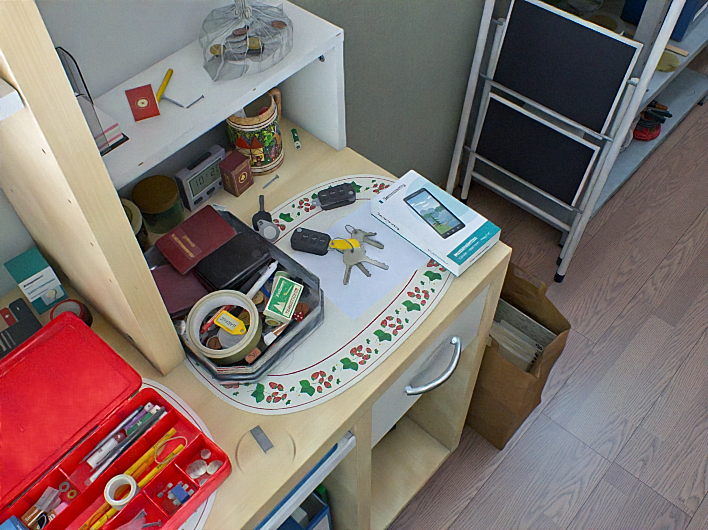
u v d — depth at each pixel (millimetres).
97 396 835
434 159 1918
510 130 1752
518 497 1533
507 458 1589
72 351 863
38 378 841
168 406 835
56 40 801
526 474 1564
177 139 836
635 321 1810
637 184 2114
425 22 1491
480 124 1832
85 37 828
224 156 1056
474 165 2054
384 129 1611
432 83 1667
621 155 2066
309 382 877
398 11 1391
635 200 2074
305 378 880
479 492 1542
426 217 997
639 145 2091
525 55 1599
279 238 1025
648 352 1752
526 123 1708
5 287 967
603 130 1560
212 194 1081
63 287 981
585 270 1916
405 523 1504
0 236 913
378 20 1355
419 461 1553
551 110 1623
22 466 783
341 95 1055
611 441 1608
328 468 890
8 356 847
